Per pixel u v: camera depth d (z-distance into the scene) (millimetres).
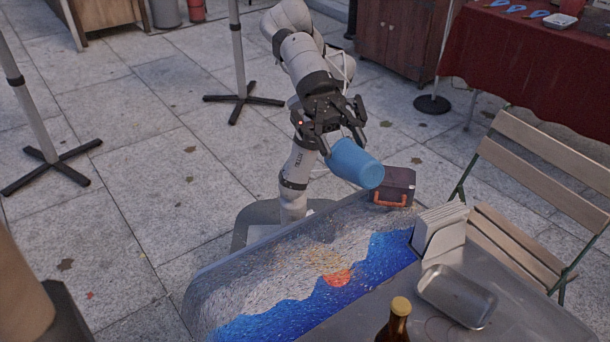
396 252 1012
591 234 2035
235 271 973
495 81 2338
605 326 1669
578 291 1792
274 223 1686
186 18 4349
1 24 4229
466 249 1019
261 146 2610
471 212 1513
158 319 1703
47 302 393
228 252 1965
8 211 2189
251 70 3424
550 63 2058
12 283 349
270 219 1703
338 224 1084
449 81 3246
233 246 1596
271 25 861
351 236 1050
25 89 2151
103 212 2177
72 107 2991
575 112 2060
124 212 2175
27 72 3414
